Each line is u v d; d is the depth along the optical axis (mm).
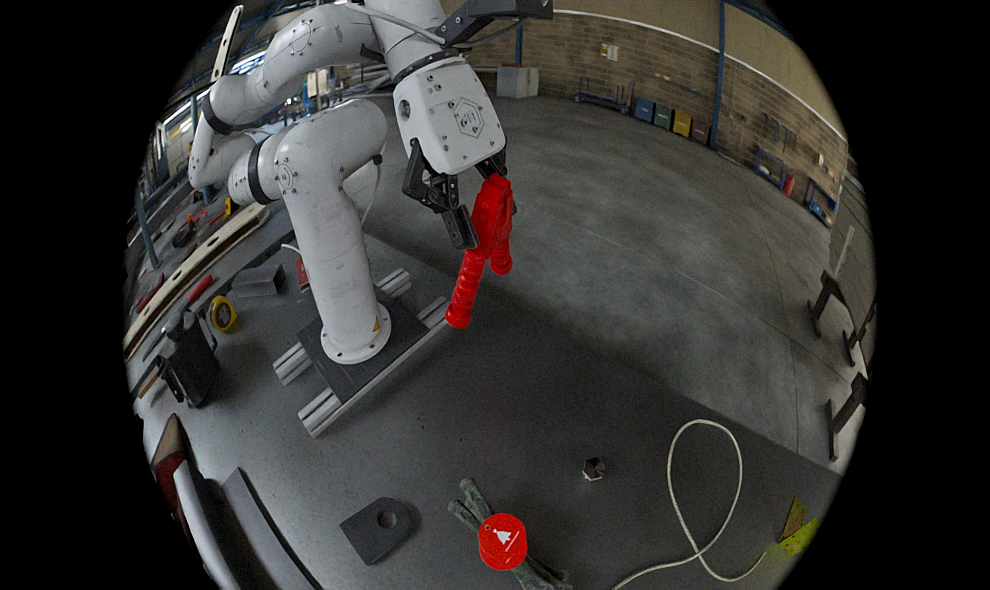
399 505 331
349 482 351
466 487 321
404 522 315
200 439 320
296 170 275
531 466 390
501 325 569
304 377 464
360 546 282
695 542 280
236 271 674
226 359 461
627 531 314
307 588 217
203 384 381
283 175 279
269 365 470
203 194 1088
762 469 330
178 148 7269
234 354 474
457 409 449
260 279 582
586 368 505
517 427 432
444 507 345
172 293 559
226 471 302
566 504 350
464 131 279
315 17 181
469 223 306
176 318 328
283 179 282
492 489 366
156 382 357
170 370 303
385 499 334
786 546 199
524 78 7399
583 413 447
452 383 481
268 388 435
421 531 318
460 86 271
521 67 7309
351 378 430
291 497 314
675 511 322
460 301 367
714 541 268
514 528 287
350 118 321
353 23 218
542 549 307
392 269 674
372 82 10434
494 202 301
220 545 177
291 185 287
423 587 264
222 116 263
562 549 306
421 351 522
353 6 176
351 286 400
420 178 272
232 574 153
